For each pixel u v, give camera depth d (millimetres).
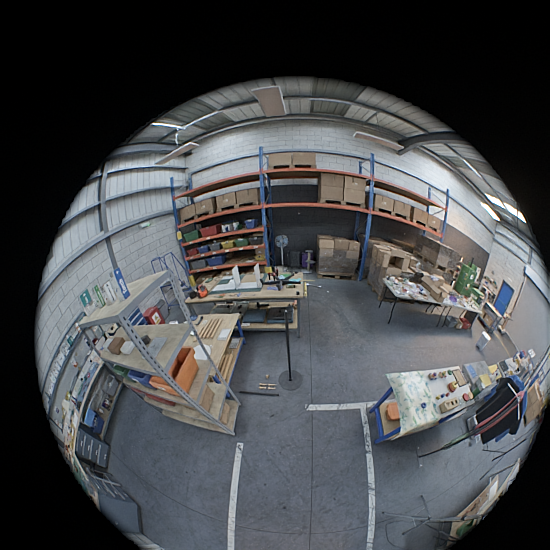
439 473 975
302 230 4680
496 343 2495
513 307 2234
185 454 1371
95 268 1110
